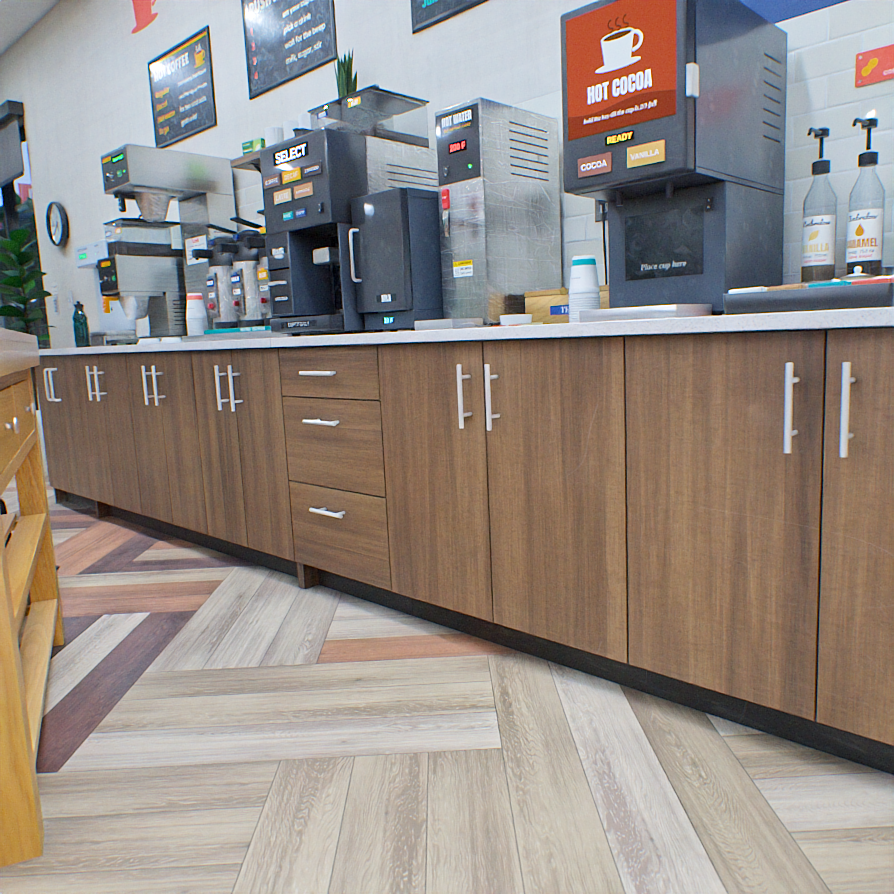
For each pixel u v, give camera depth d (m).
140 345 3.118
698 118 1.523
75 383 3.748
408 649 2.065
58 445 4.038
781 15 1.877
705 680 1.559
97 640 2.227
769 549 1.428
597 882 1.168
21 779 1.259
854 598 1.334
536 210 2.245
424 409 2.032
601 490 1.673
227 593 2.594
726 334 1.429
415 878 1.194
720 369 1.447
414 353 2.029
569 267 2.401
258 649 2.110
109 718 1.755
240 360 2.646
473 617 2.125
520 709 1.711
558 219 2.326
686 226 1.705
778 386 1.375
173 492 3.155
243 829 1.333
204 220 3.562
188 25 3.768
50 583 2.173
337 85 2.890
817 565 1.371
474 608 2.003
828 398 1.319
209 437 2.876
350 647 2.096
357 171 2.325
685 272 1.722
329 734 1.640
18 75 5.418
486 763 1.503
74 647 2.183
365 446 2.229
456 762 1.512
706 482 1.498
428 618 2.260
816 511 1.359
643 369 1.560
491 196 2.096
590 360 1.647
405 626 2.229
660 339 1.525
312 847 1.278
